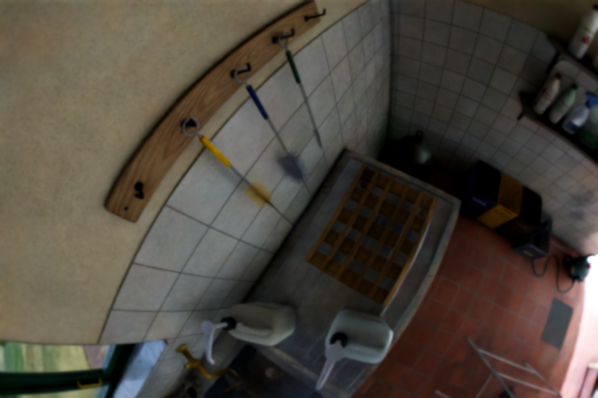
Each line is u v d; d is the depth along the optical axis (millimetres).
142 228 325
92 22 114
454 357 954
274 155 574
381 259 635
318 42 486
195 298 536
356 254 668
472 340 958
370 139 1346
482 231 1302
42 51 79
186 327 547
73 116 156
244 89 391
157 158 285
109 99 192
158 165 292
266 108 465
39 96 102
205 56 284
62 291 187
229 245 579
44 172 141
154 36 196
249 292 830
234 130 420
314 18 400
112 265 282
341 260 784
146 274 358
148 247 346
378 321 523
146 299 374
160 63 229
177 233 402
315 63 524
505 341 811
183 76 273
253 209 604
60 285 184
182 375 639
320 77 576
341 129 871
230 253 599
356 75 766
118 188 243
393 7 723
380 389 1033
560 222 802
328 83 626
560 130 423
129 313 336
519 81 548
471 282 1177
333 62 591
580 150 344
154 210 337
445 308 1176
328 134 789
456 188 1537
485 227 1303
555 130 438
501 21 397
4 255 89
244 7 277
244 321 565
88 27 113
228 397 717
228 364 691
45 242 157
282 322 580
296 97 533
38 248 146
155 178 296
